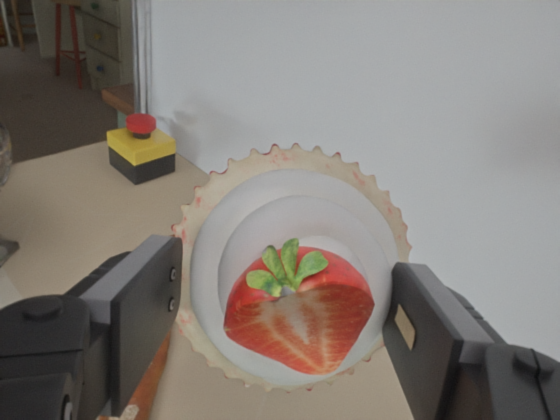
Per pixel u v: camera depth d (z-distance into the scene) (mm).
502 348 58
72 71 3138
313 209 89
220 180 104
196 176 590
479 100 318
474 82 315
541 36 276
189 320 102
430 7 317
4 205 467
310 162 105
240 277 76
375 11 347
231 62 485
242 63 474
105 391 63
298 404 334
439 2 311
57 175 533
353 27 366
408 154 375
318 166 105
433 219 381
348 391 352
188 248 102
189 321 103
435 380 67
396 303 92
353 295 70
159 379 331
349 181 106
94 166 565
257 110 485
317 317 73
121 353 64
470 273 375
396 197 400
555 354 348
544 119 293
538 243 326
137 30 556
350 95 393
